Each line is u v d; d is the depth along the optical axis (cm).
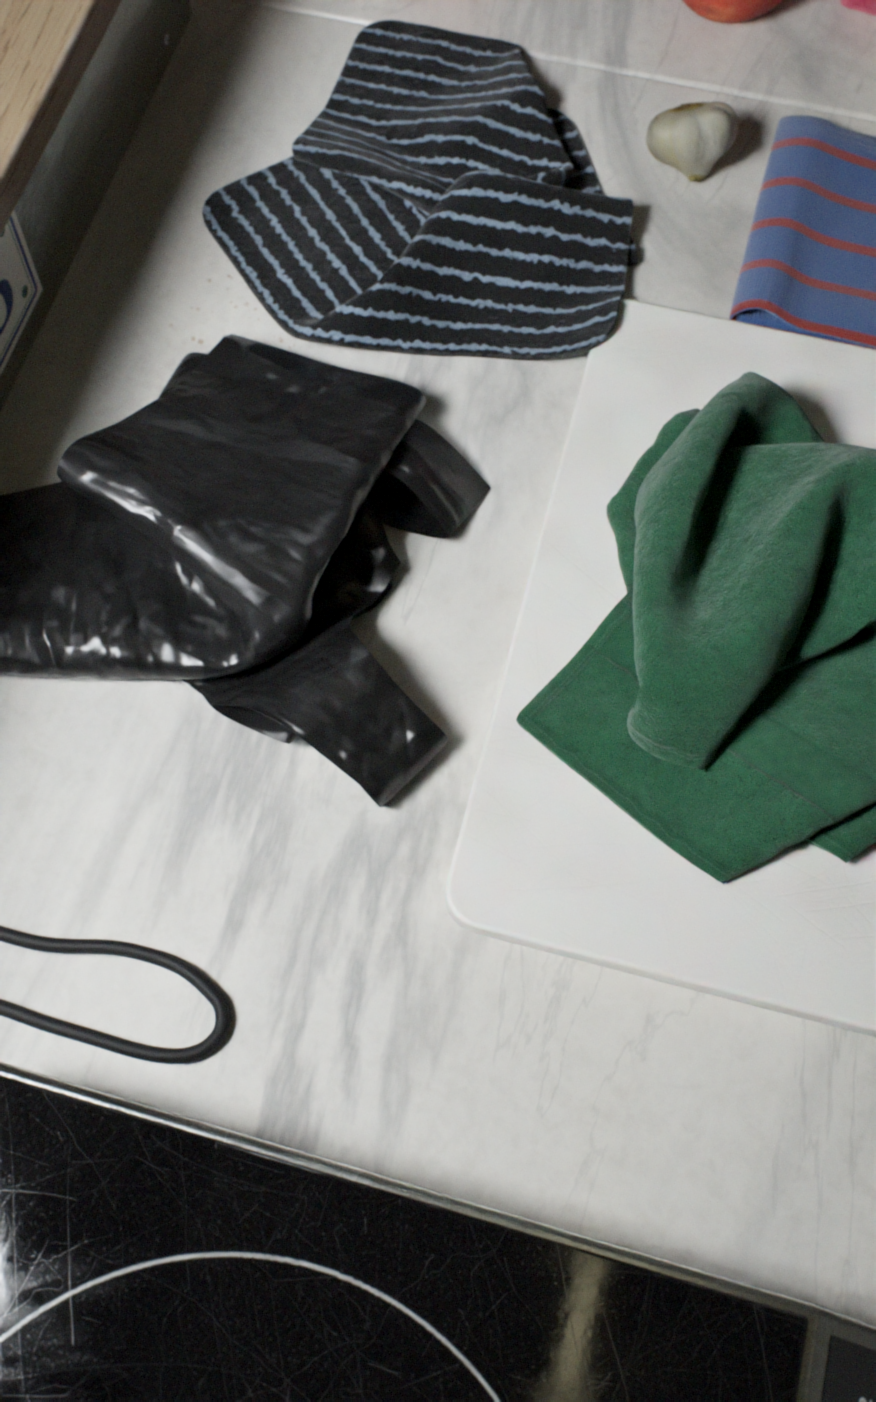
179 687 64.7
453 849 61.4
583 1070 57.3
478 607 66.5
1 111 61.8
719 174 78.1
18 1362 46.8
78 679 64.9
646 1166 55.8
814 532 60.8
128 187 77.8
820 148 77.1
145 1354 46.9
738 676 59.4
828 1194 55.3
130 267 75.4
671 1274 48.3
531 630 64.6
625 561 65.1
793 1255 54.3
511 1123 56.5
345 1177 49.7
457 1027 58.1
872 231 75.6
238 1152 49.7
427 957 59.3
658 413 69.8
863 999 57.4
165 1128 50.0
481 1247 48.3
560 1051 57.7
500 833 60.4
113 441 63.1
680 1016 58.3
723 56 82.1
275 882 60.8
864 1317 53.4
